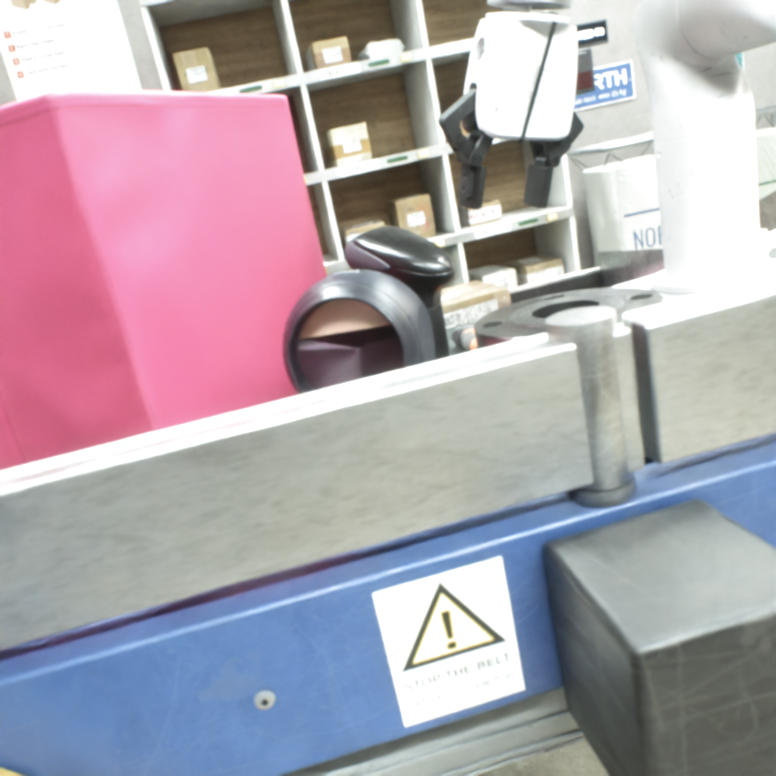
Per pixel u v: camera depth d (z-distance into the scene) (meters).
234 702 0.392
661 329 0.383
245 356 0.532
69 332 0.444
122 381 0.441
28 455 0.504
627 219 2.565
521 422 0.383
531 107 0.642
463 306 1.347
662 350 0.386
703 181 0.704
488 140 0.656
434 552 0.396
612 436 0.391
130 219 0.433
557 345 0.378
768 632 0.308
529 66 0.628
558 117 0.662
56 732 0.378
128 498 0.357
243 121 0.549
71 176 0.401
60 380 0.461
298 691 0.398
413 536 0.418
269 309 0.566
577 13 2.703
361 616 0.392
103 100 0.418
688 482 0.411
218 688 0.388
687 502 0.402
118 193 0.424
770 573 0.328
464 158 0.662
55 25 2.418
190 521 0.365
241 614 0.380
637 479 0.427
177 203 0.471
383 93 2.638
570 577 0.362
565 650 0.399
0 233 0.436
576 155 2.611
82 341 0.443
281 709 0.399
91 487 0.352
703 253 0.727
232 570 0.377
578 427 0.390
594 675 0.359
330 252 2.668
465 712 0.421
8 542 0.352
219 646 0.382
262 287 0.559
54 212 0.413
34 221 0.420
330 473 0.372
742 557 0.344
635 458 0.401
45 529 0.353
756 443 0.438
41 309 0.444
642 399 0.406
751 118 0.694
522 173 2.806
